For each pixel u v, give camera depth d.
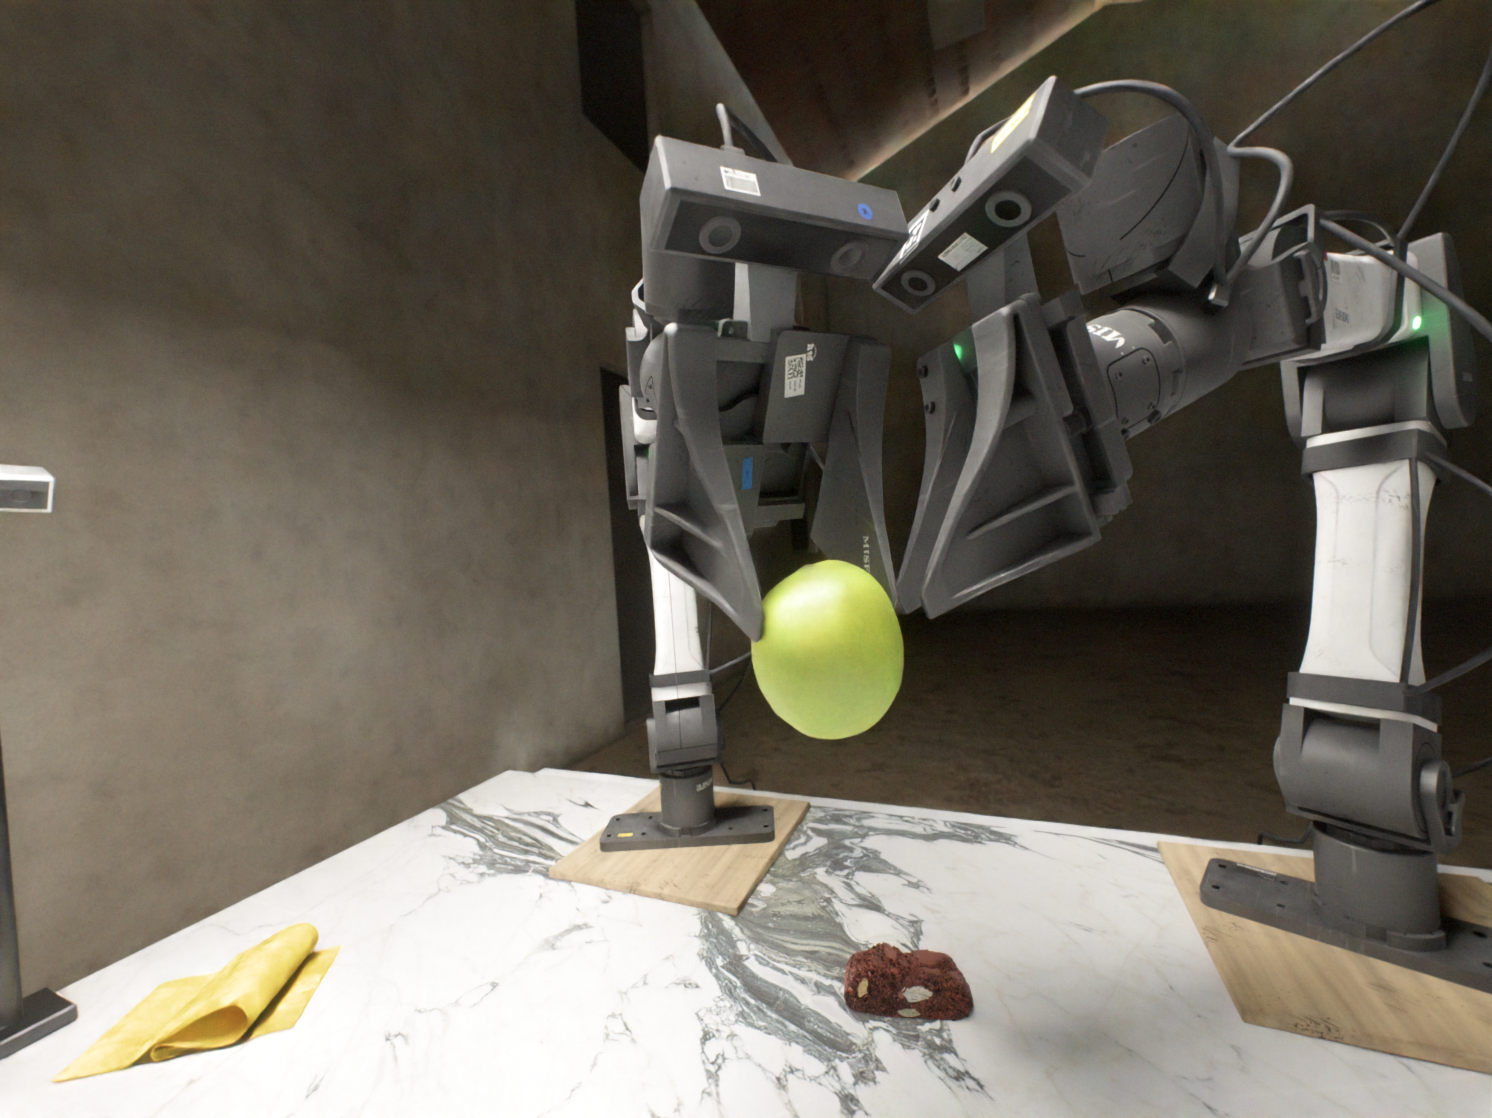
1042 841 0.612
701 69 5.436
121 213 1.748
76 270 1.656
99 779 1.642
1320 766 0.414
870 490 0.280
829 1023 0.402
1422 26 6.140
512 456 3.087
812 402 0.297
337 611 2.245
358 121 2.426
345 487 2.297
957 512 0.255
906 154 8.419
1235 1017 0.380
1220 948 0.428
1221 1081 0.338
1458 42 6.033
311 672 2.150
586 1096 0.362
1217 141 0.288
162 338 1.818
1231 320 0.278
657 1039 0.400
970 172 0.251
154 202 1.819
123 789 1.685
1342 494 0.437
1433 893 0.399
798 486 0.334
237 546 1.965
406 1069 0.393
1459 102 6.047
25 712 1.526
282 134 2.161
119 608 1.698
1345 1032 0.354
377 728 2.360
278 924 0.575
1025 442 0.262
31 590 1.547
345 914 0.583
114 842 1.662
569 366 3.536
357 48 2.440
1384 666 0.399
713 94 5.648
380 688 2.380
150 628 1.756
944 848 0.614
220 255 1.967
